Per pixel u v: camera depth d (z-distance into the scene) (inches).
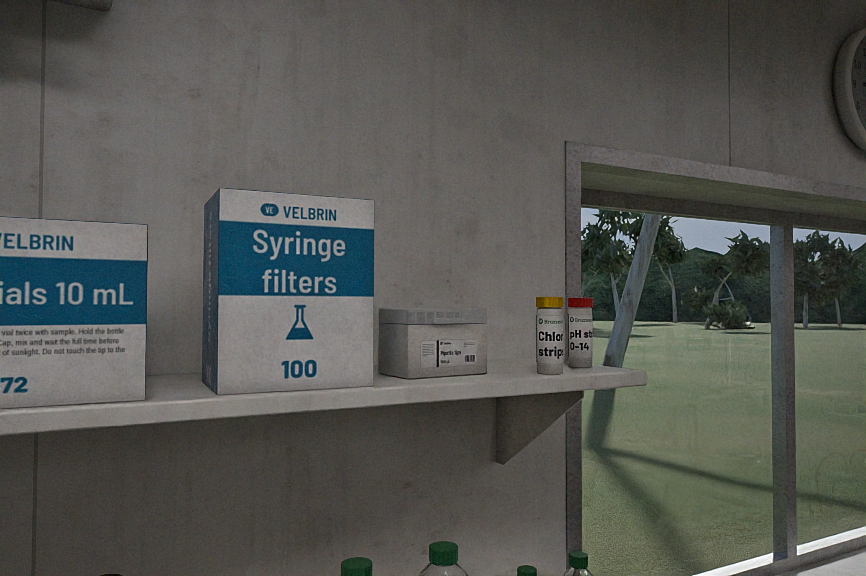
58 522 29.32
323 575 35.16
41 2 29.46
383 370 31.51
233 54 33.49
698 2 50.57
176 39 32.18
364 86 36.95
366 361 26.93
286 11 34.88
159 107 31.74
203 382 27.92
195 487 32.14
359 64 36.83
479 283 40.35
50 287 21.69
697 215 61.49
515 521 41.24
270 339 25.20
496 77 41.31
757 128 53.68
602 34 45.71
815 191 57.07
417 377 29.84
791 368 67.84
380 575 36.75
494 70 41.25
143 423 22.50
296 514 34.53
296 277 25.71
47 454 29.18
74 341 21.98
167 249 31.77
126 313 22.73
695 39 50.31
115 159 30.76
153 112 31.60
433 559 30.66
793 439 67.73
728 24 52.18
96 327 22.29
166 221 31.77
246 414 24.16
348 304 26.64
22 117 29.01
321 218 26.22
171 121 31.99
